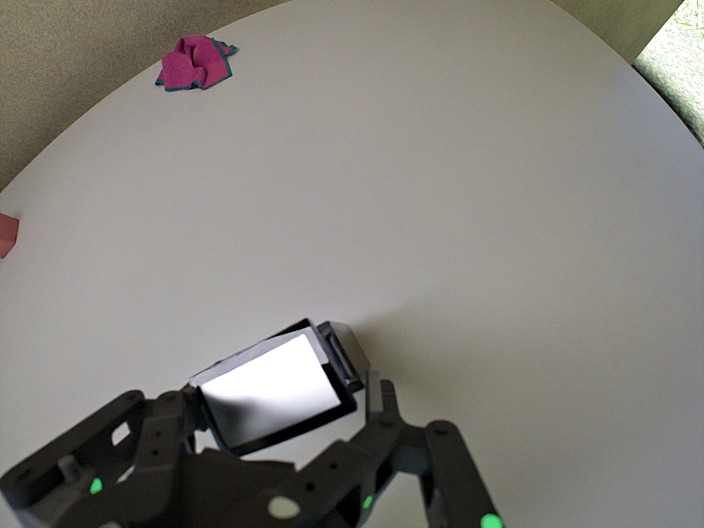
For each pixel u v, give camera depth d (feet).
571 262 0.684
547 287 0.677
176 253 0.867
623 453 0.478
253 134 0.975
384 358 0.690
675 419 0.464
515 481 0.527
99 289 0.883
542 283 0.683
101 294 0.874
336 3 1.274
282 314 0.757
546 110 0.856
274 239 0.827
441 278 0.730
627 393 0.533
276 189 0.880
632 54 3.439
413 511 0.544
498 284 0.703
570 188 0.751
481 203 0.777
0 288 1.049
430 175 0.825
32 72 1.128
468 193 0.792
